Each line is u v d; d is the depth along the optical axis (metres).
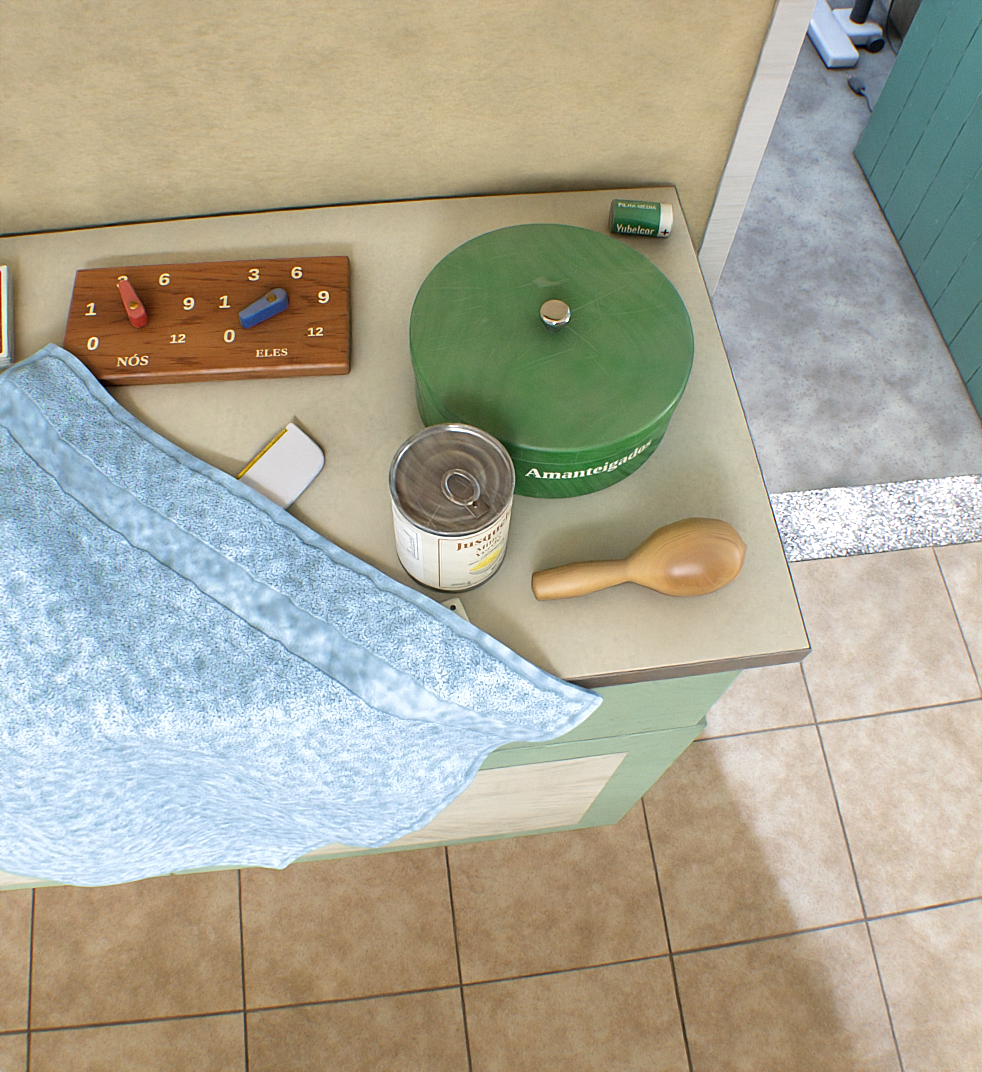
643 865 1.369
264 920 1.310
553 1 0.631
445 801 0.733
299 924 1.310
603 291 0.647
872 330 1.836
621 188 0.797
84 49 0.611
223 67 0.642
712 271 0.903
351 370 0.691
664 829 1.393
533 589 0.605
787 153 2.052
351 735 0.599
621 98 0.712
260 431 0.664
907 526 1.641
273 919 1.311
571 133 0.738
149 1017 1.243
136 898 1.313
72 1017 1.237
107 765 0.619
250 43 0.628
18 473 0.605
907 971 1.312
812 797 1.423
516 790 0.929
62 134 0.669
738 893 1.355
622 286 0.650
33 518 0.592
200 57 0.632
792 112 2.117
